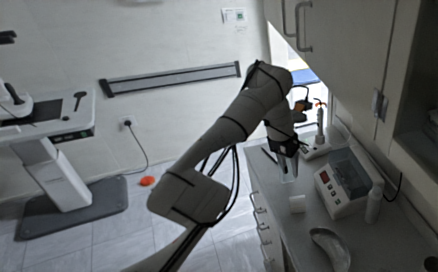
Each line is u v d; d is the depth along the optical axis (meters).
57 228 1.864
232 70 2.229
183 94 2.164
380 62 0.541
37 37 1.604
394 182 1.240
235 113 0.612
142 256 1.831
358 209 1.151
